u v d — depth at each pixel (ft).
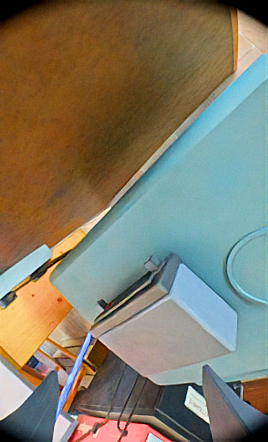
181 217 0.659
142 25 0.485
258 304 0.677
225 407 0.234
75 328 6.087
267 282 0.630
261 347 0.751
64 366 5.973
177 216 0.663
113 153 1.295
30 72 0.376
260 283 0.642
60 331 6.643
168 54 0.728
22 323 2.621
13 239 1.143
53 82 0.447
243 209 0.569
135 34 0.501
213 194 0.587
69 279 1.068
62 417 2.249
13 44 0.297
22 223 1.055
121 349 0.841
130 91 0.773
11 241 1.143
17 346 2.435
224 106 0.488
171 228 0.691
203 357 0.656
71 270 1.027
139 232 0.753
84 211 2.209
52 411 0.281
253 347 0.767
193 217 0.642
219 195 0.581
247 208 0.564
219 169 0.551
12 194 0.732
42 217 1.242
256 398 3.509
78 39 0.390
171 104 1.358
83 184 1.346
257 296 0.666
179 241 0.700
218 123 0.504
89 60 0.471
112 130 0.972
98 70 0.529
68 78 0.473
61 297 3.151
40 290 3.011
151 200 0.676
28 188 0.795
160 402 1.763
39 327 2.725
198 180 0.587
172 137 2.678
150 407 1.765
